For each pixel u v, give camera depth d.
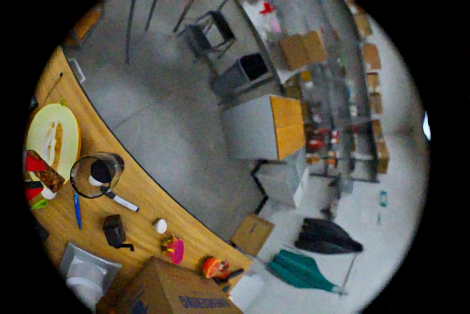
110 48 0.769
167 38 1.101
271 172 1.778
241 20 1.792
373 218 1.043
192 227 0.497
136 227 0.360
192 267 0.499
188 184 1.426
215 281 0.545
